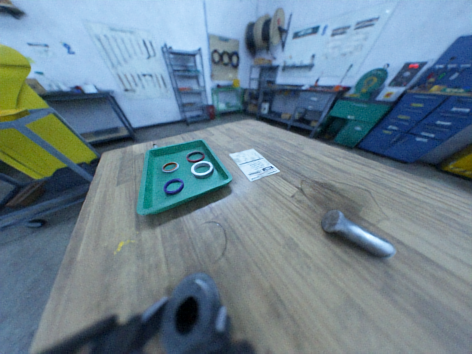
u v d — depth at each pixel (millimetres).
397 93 1560
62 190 1007
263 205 222
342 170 307
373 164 329
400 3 1446
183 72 2361
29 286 693
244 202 228
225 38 2789
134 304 123
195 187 254
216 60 2948
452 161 1473
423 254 158
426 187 258
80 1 1569
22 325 578
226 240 173
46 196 960
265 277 141
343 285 135
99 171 303
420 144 1518
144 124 2844
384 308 120
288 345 104
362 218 201
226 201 230
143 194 207
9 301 642
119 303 124
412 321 113
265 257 157
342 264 150
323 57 2220
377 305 122
